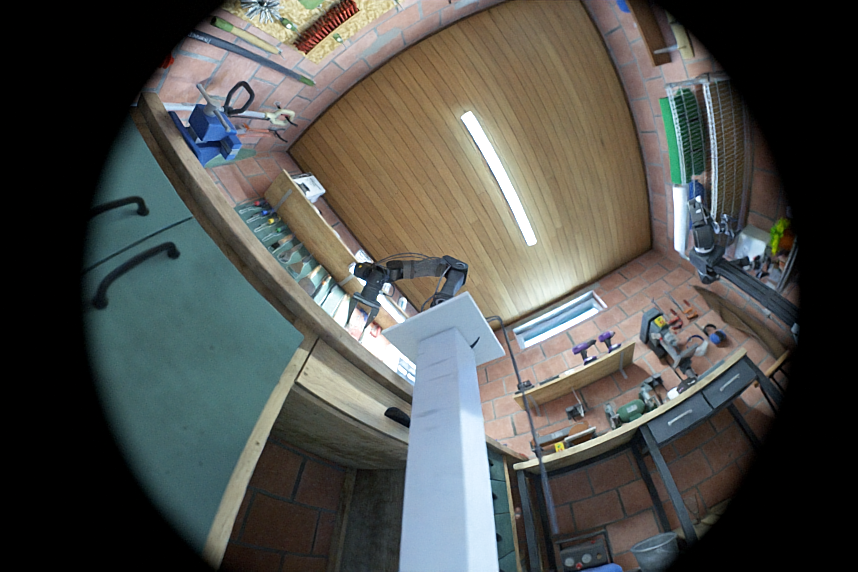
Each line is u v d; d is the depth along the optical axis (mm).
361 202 1670
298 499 505
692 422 513
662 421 622
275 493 454
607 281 1956
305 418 395
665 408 643
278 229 994
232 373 216
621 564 399
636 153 1303
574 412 1267
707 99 342
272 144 1112
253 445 199
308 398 334
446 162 1503
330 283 1286
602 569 350
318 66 722
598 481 856
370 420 423
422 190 1628
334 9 399
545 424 1373
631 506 622
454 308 448
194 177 221
